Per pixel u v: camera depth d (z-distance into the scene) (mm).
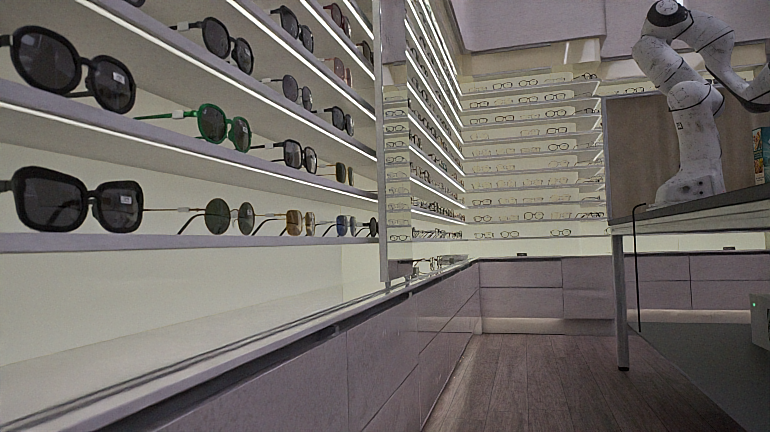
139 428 464
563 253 3570
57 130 491
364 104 1292
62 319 600
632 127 2523
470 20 3597
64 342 602
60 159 607
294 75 1048
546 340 3211
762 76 1554
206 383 564
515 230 3667
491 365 2611
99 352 583
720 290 3505
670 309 3586
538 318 3431
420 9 2296
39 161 580
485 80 3765
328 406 788
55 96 428
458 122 3503
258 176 851
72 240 438
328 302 1023
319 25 1083
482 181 3748
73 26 529
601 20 3376
